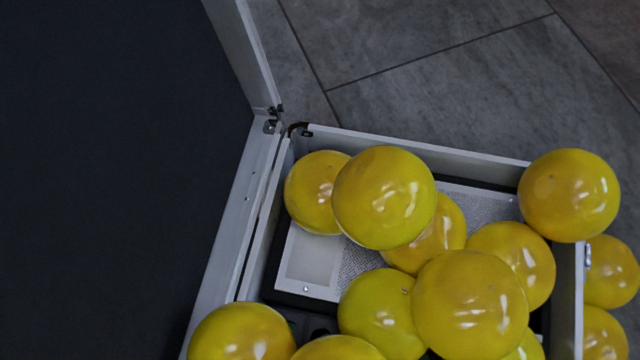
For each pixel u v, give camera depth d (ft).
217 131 0.992
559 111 1.602
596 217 0.916
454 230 1.018
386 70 1.718
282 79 1.711
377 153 0.904
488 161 1.176
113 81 0.621
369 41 1.777
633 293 1.140
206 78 0.902
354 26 1.814
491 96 1.641
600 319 1.091
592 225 0.926
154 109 0.735
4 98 0.447
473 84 1.667
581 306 0.995
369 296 0.944
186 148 0.864
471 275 0.798
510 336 0.762
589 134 1.556
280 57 1.759
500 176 1.249
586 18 1.796
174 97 0.791
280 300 1.159
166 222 0.827
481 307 0.761
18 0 0.443
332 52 1.760
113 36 0.605
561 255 1.138
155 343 0.843
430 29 1.793
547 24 1.786
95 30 0.567
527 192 1.012
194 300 0.996
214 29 0.906
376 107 1.638
